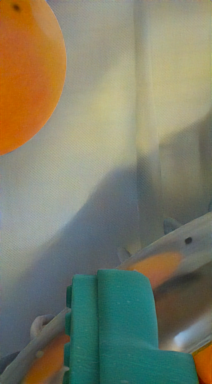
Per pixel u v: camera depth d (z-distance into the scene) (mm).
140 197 344
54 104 286
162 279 264
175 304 259
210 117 341
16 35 268
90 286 148
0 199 336
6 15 267
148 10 328
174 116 339
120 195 343
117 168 340
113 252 348
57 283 347
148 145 340
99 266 348
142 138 339
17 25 268
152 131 339
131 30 329
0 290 344
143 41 330
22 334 349
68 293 150
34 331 282
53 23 282
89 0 324
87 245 345
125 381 122
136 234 348
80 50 328
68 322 142
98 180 340
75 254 345
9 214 337
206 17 332
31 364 271
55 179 337
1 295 344
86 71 330
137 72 333
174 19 330
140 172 342
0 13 267
